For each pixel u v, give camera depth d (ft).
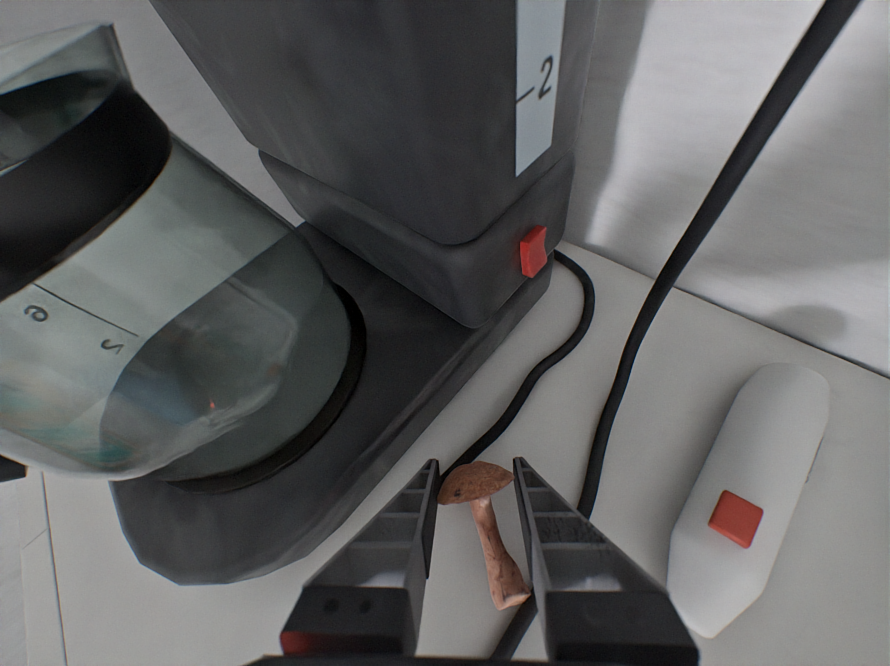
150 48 0.668
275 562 0.437
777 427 0.427
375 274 0.671
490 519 0.455
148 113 0.298
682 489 0.485
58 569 0.593
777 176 0.446
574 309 0.688
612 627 0.257
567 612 0.270
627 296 0.681
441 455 0.576
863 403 0.502
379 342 0.575
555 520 0.378
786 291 0.541
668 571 0.410
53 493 0.680
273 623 0.489
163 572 0.439
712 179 0.502
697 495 0.430
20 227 0.213
